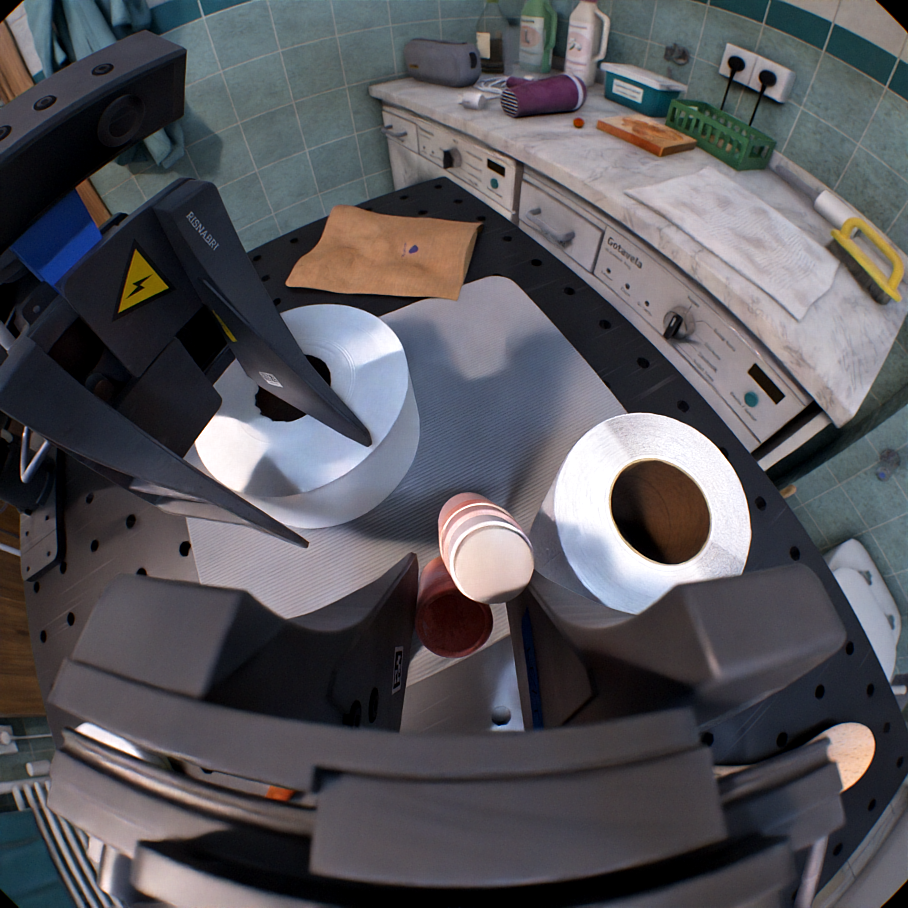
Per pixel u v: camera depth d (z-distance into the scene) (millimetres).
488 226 408
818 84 355
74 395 84
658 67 641
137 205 698
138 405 126
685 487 173
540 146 521
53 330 83
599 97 692
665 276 477
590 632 55
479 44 716
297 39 579
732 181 490
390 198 448
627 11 567
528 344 322
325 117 800
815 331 338
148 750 178
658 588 146
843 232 381
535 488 268
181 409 150
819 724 175
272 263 400
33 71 268
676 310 477
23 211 56
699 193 458
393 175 1043
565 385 303
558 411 293
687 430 175
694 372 522
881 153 336
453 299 347
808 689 190
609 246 538
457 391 304
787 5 270
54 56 258
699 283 407
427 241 380
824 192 443
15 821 318
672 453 171
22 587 757
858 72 261
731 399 479
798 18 276
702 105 566
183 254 108
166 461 110
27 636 686
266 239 1017
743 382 446
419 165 881
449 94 683
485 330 331
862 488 627
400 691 105
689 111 524
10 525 812
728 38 439
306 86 699
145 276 104
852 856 479
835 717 175
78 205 74
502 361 315
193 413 158
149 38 57
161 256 106
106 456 95
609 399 296
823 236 443
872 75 240
